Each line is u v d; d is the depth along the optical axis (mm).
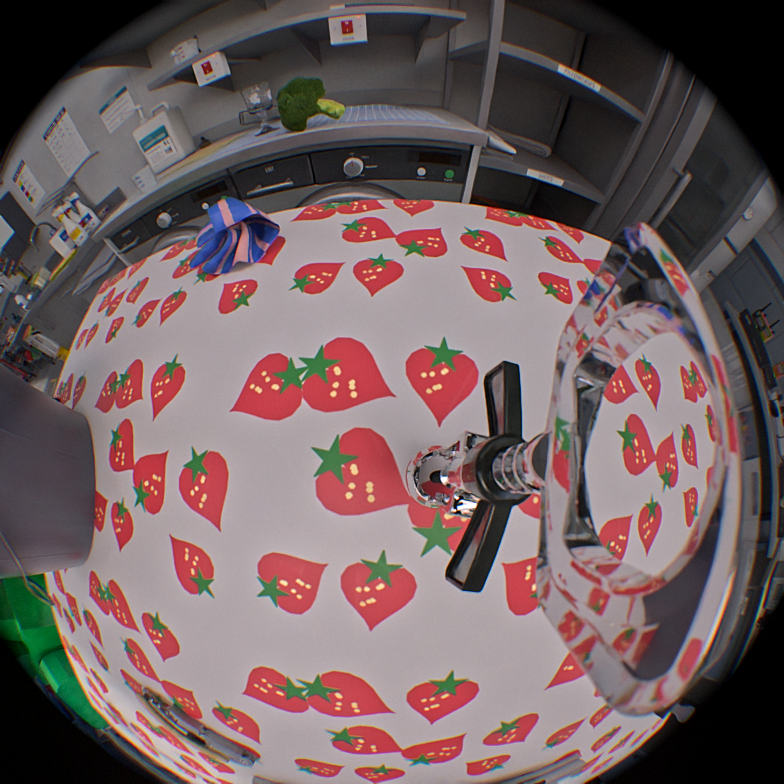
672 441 151
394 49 276
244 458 169
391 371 190
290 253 249
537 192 780
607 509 139
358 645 117
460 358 192
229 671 97
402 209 276
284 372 193
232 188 421
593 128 295
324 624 124
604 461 154
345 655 113
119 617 96
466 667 104
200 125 438
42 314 547
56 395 206
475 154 361
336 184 468
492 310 209
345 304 215
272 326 210
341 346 199
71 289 502
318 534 149
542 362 189
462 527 147
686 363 184
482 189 861
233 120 469
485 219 269
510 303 212
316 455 169
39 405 96
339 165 412
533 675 90
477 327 202
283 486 161
